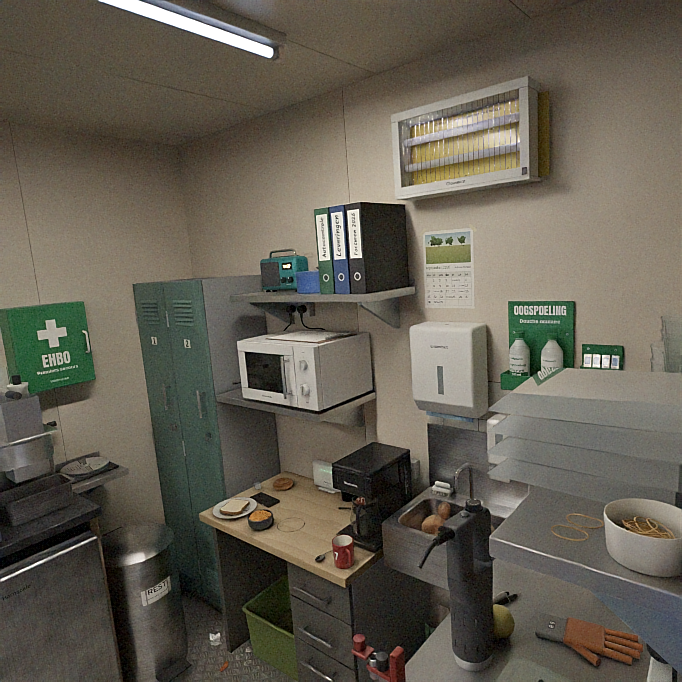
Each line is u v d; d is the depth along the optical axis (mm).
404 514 1929
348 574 1798
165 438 2748
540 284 1722
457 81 1785
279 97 2174
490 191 1777
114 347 2658
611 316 1599
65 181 2435
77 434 2535
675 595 559
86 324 2411
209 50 1655
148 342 2689
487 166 1740
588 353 1651
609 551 633
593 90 1526
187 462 2644
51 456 2210
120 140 2628
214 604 2795
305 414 2022
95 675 2043
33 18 1373
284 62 1799
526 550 663
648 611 656
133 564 2200
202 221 2847
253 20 1474
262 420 2651
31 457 1992
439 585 1752
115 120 2329
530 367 1781
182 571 2877
